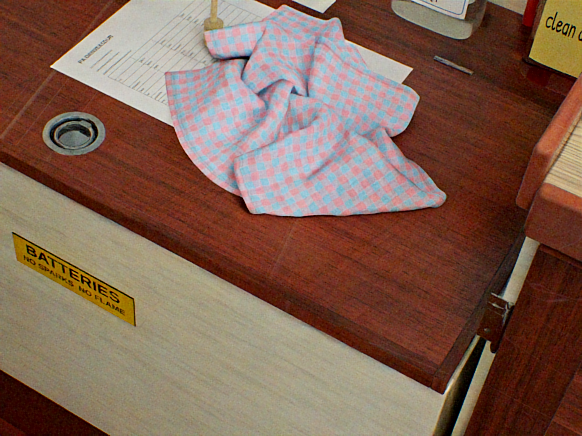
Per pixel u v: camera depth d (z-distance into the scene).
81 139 0.971
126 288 0.995
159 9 1.097
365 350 0.842
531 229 0.623
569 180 0.616
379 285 0.873
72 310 1.084
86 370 1.159
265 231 0.903
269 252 0.888
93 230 0.959
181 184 0.933
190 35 1.073
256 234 0.900
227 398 1.029
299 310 0.856
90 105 0.992
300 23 1.097
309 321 0.858
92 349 1.117
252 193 0.920
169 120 0.986
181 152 0.959
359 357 0.864
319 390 0.929
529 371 0.731
